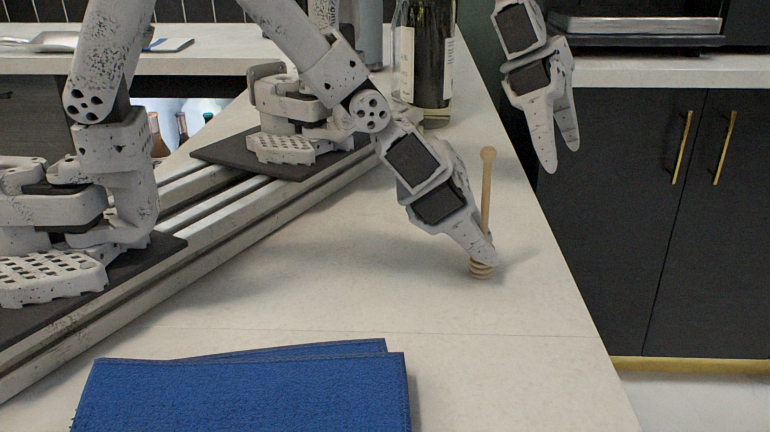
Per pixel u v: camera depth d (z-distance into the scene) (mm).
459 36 1576
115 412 298
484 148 409
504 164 681
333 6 483
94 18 291
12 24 1835
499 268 467
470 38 1833
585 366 359
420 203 390
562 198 1344
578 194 1337
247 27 1753
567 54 467
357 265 472
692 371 1640
